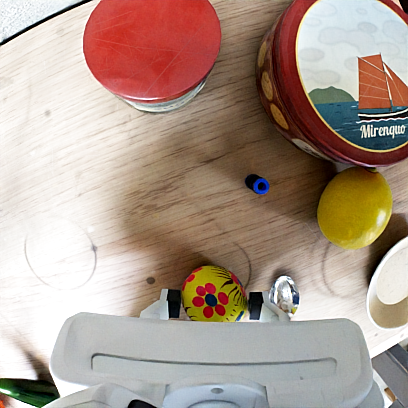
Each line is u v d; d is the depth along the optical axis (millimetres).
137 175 264
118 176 263
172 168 265
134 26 156
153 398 142
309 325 200
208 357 176
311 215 280
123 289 279
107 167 261
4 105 244
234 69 255
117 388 89
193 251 278
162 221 271
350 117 200
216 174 268
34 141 252
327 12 187
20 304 275
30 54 238
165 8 155
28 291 274
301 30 188
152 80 162
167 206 270
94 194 264
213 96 258
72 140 255
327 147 204
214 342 188
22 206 260
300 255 286
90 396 83
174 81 163
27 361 287
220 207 273
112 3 152
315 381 154
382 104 200
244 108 261
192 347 184
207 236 276
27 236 265
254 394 146
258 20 249
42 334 282
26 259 268
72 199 263
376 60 195
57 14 254
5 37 245
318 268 290
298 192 276
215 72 254
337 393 144
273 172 271
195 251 278
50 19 234
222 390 147
